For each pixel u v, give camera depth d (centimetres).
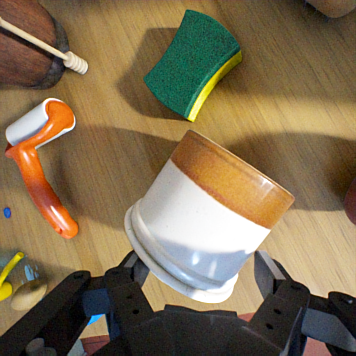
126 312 7.1
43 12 26.2
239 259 12.7
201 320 7.5
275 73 18.4
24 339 6.5
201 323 7.4
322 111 16.9
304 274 17.9
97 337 157.8
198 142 12.4
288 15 17.8
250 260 19.9
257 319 6.9
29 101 35.0
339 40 16.3
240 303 20.4
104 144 27.8
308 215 17.6
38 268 35.6
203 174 11.6
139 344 5.6
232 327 7.2
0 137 39.7
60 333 8.0
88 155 29.2
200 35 18.5
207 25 18.2
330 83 16.6
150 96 24.2
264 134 18.9
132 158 25.7
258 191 11.0
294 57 17.7
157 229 12.6
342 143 16.4
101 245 28.7
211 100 21.0
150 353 5.4
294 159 17.9
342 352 8.2
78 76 29.5
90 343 161.8
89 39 28.3
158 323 6.4
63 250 32.4
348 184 16.3
